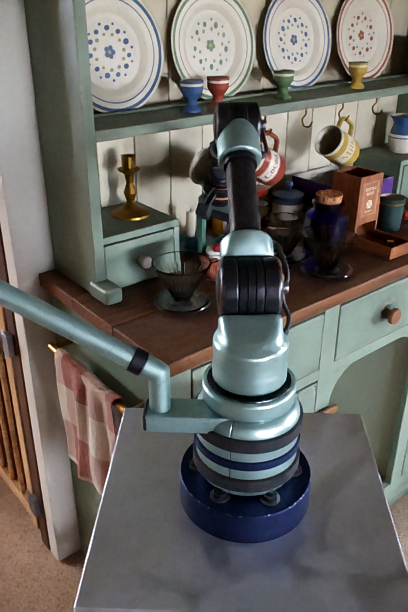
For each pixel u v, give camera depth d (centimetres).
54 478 162.2
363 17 169.6
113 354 71.4
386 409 180.6
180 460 91.5
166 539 78.4
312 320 129.5
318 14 157.3
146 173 144.2
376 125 191.6
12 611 160.9
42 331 143.5
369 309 142.2
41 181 129.9
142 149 141.1
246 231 74.9
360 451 93.3
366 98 157.7
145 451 93.2
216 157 111.8
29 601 163.6
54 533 169.8
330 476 88.6
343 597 71.1
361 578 73.3
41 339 144.1
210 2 136.8
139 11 126.5
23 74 119.6
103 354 71.6
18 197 128.0
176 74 139.6
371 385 182.5
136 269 130.4
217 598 70.9
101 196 138.8
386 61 177.1
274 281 72.2
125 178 131.5
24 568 172.8
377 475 88.8
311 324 129.8
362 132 188.6
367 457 92.2
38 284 138.3
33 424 155.6
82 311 124.2
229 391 73.5
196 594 71.4
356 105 182.3
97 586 72.3
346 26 166.3
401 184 181.4
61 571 172.0
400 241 149.5
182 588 72.1
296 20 154.9
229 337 71.9
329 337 136.1
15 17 114.9
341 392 193.3
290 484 80.8
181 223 156.3
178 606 70.0
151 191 146.9
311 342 132.2
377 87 162.5
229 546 77.5
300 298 126.3
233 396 73.6
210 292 129.1
